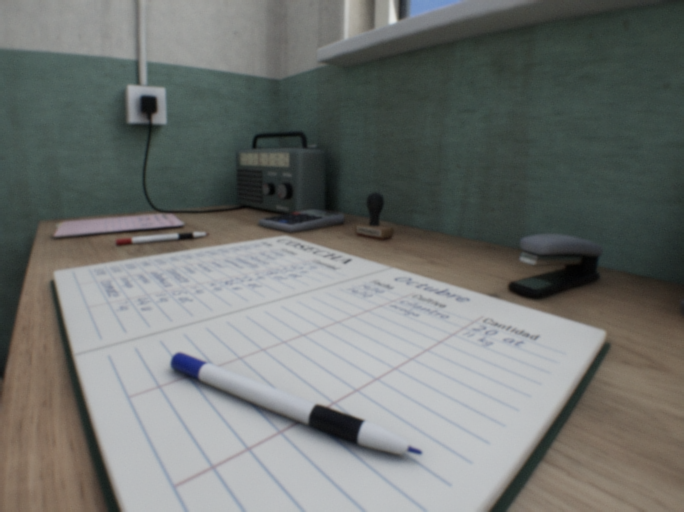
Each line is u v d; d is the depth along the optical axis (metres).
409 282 0.353
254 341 0.232
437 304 0.300
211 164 0.969
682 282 0.398
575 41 0.454
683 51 0.362
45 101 0.703
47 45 0.682
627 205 0.438
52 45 0.688
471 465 0.136
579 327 0.258
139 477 0.125
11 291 0.727
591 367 0.222
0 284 0.711
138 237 0.532
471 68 0.582
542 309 0.324
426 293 0.325
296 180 0.769
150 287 0.321
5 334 0.731
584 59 0.450
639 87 0.406
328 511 0.117
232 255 0.435
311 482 0.128
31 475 0.132
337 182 0.896
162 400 0.170
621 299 0.348
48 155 0.728
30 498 0.122
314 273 0.375
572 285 0.378
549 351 0.224
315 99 0.921
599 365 0.229
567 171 0.492
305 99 0.954
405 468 0.136
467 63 0.586
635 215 0.432
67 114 0.736
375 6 0.805
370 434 0.144
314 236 0.612
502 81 0.545
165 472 0.129
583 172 0.475
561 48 0.470
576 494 0.133
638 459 0.148
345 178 0.871
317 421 0.153
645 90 0.402
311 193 0.793
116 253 0.477
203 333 0.240
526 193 0.543
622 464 0.146
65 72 0.715
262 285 0.336
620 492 0.132
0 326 0.722
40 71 0.685
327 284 0.343
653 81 0.393
